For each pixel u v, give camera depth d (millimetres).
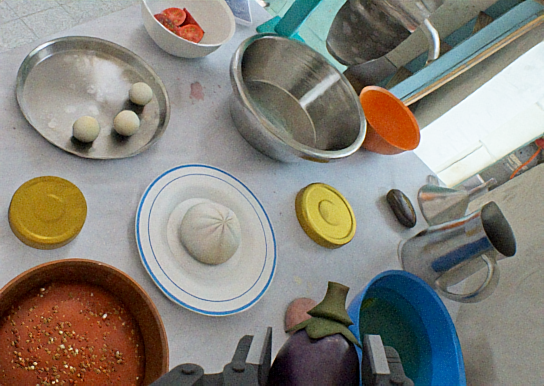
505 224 561
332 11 2036
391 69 2402
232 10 783
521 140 1549
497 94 1537
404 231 675
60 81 541
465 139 1700
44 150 481
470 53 1722
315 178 653
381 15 726
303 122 711
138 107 573
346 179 683
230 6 788
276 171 624
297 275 537
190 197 525
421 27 647
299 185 629
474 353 560
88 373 325
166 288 435
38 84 524
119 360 345
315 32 2147
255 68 697
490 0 1927
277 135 542
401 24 670
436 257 575
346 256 591
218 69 698
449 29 2121
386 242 642
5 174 446
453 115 1688
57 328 335
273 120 680
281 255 544
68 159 488
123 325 365
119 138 531
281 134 545
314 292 534
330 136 674
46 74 537
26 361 313
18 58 536
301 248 564
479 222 530
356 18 710
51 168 473
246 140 624
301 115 719
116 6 1975
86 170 490
